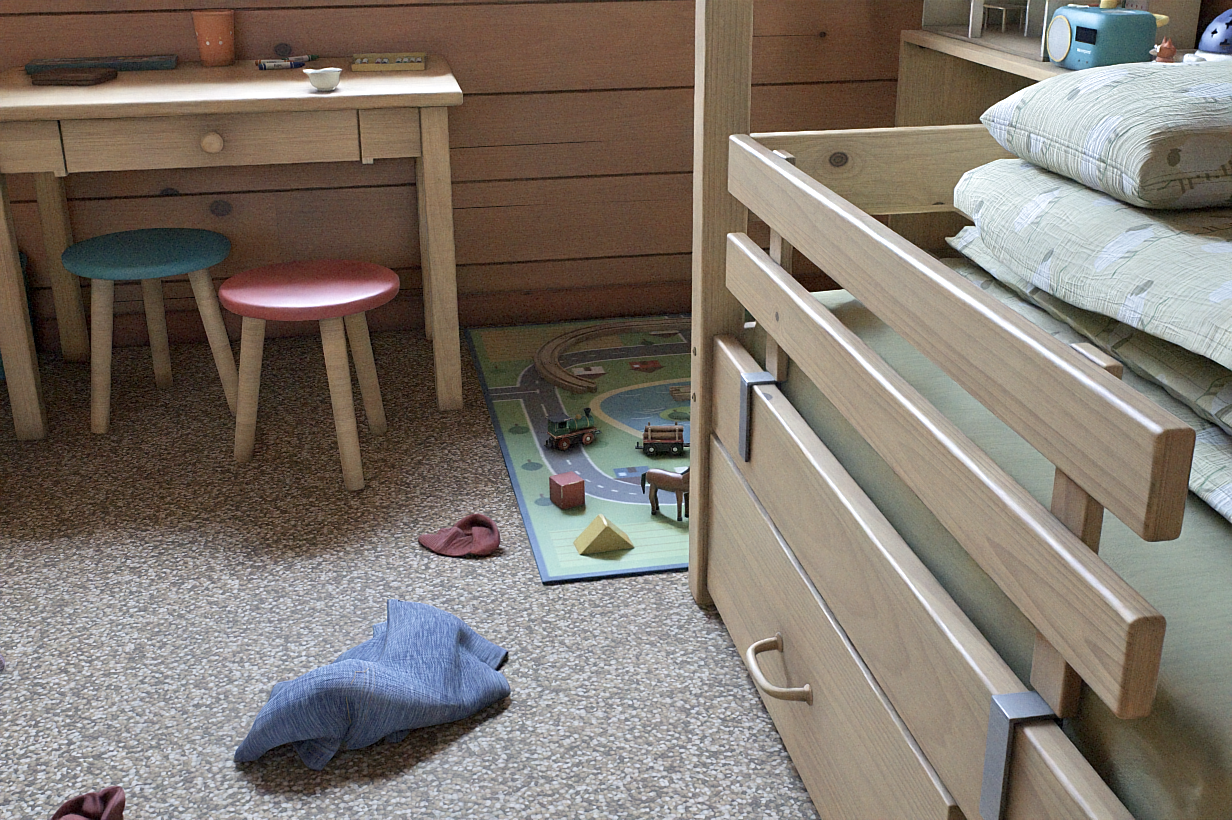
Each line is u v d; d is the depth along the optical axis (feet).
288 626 5.674
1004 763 2.925
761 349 5.135
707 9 4.905
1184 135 3.871
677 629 5.625
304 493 6.899
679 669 5.342
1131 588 2.524
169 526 6.560
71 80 7.503
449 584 5.999
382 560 6.215
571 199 9.271
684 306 9.650
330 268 7.164
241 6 8.468
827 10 9.115
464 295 9.347
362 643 5.300
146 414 7.936
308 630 5.643
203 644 5.547
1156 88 4.167
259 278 6.996
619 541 6.232
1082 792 2.671
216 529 6.526
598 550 6.220
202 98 7.036
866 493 4.118
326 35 8.617
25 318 7.360
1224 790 2.453
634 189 9.323
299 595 5.918
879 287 3.531
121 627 5.678
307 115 7.229
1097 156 4.050
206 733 4.969
